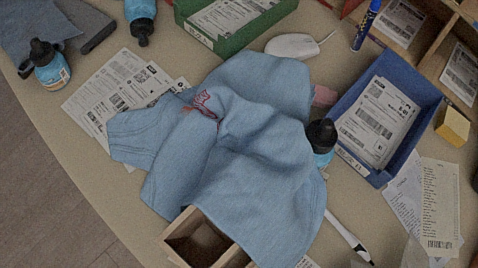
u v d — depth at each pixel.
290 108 0.431
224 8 0.513
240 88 0.442
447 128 0.421
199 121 0.379
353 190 0.404
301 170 0.324
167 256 0.364
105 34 0.480
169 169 0.385
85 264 1.043
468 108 0.454
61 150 0.410
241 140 0.382
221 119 0.415
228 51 0.458
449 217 0.389
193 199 0.293
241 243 0.280
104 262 1.051
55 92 0.447
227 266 0.355
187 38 0.492
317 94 0.442
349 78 0.475
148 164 0.401
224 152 0.336
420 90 0.446
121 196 0.390
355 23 0.514
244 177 0.302
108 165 0.405
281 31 0.506
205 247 0.362
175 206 0.383
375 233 0.382
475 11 0.344
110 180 0.398
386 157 0.419
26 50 0.461
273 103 0.433
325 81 0.470
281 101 0.431
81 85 0.453
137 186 0.396
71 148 0.412
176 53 0.480
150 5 0.465
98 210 0.381
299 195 0.373
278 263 0.328
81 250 1.062
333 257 0.369
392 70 0.466
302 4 0.535
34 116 0.430
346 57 0.491
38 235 1.069
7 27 0.475
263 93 0.438
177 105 0.403
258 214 0.289
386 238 0.379
